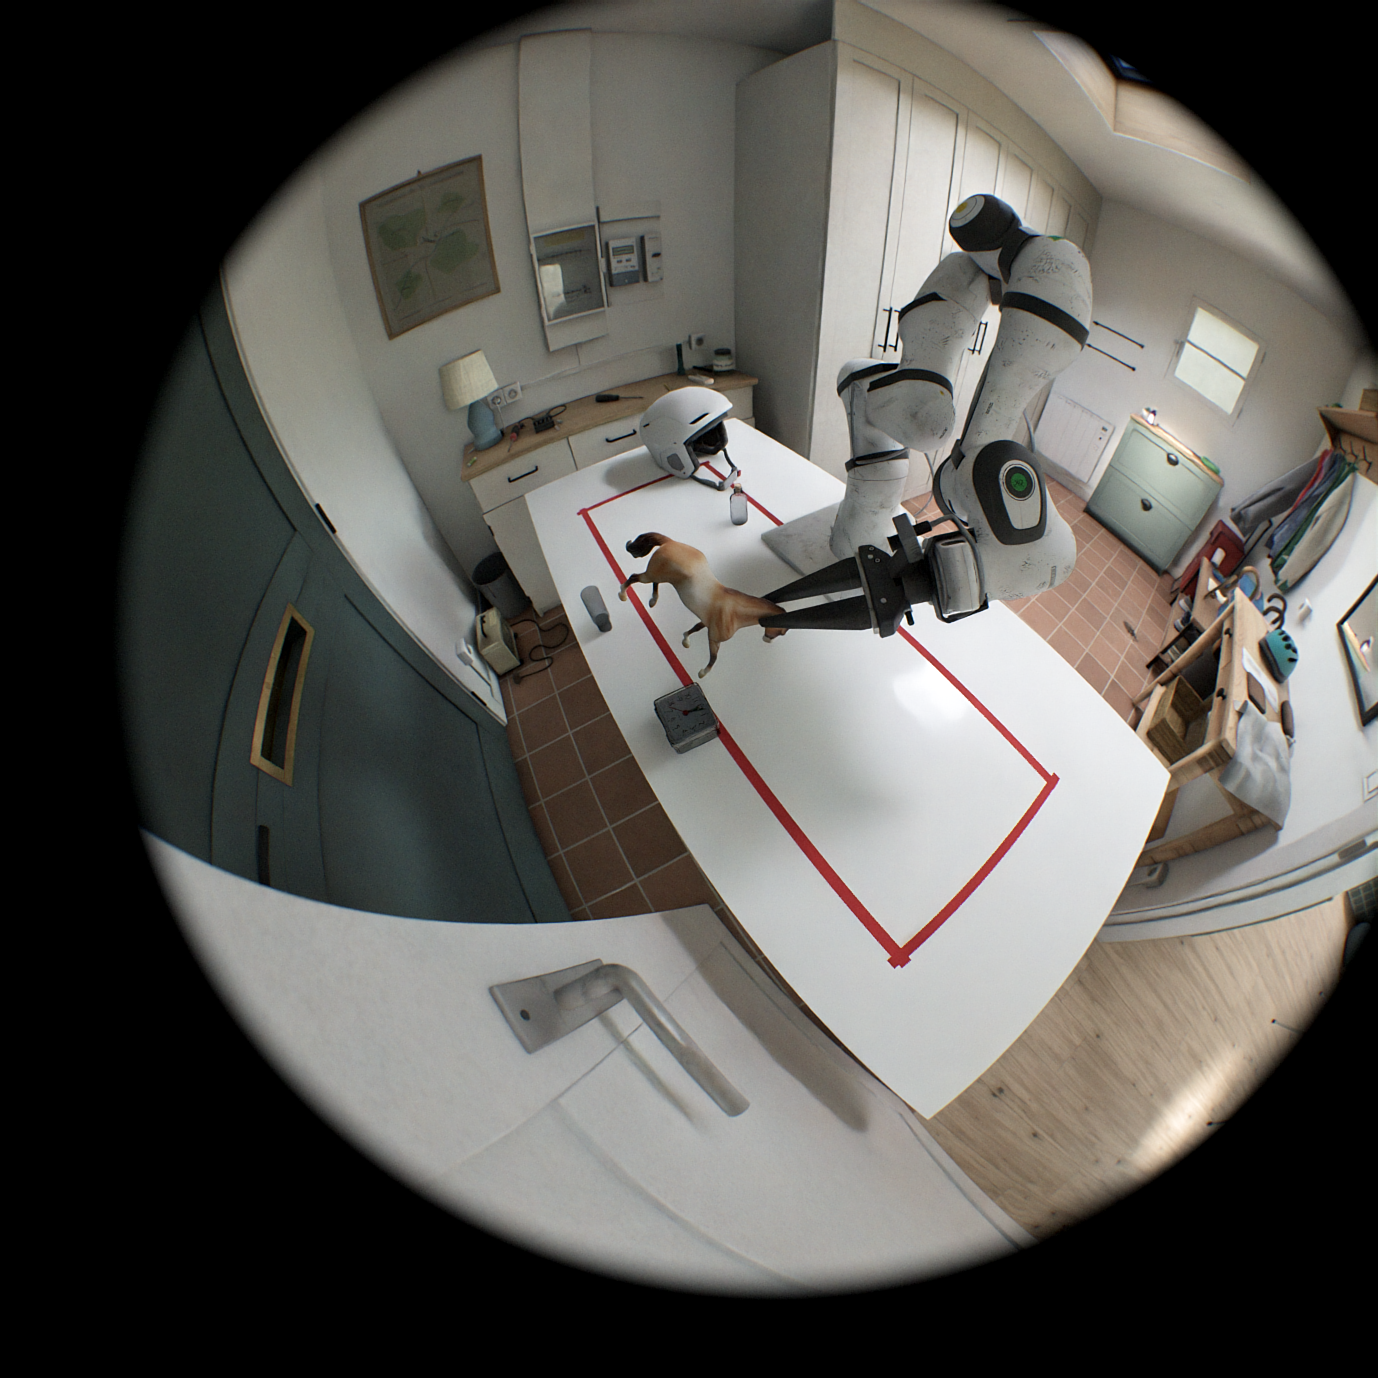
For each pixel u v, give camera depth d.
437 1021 0.067
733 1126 0.143
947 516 0.352
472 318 0.861
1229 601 1.090
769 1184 0.085
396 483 0.949
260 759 0.196
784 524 0.873
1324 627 0.427
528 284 0.898
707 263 1.204
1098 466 2.321
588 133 0.497
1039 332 0.285
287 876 0.161
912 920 0.417
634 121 0.541
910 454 1.961
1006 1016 0.308
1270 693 0.528
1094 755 0.549
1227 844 0.492
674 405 0.860
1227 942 0.574
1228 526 1.470
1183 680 1.108
